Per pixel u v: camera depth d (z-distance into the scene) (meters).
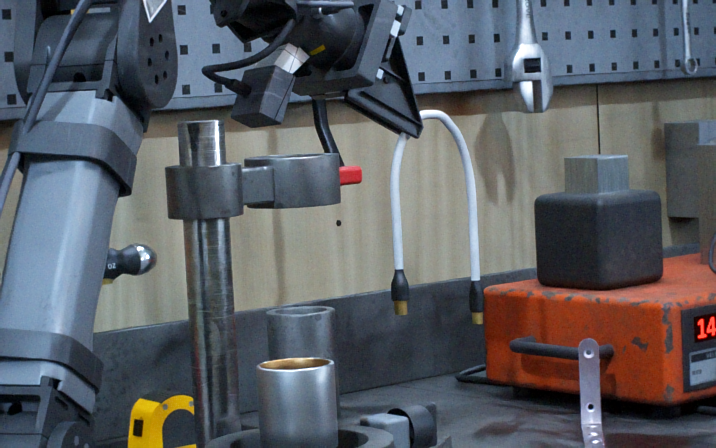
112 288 1.740
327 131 1.783
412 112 1.520
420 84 1.954
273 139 1.857
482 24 2.009
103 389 1.700
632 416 1.688
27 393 1.043
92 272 1.096
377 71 1.444
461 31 1.989
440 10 1.969
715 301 1.684
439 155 2.002
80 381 1.068
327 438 1.181
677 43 2.218
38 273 1.081
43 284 1.077
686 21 2.151
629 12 2.161
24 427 1.035
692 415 1.677
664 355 1.647
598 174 1.754
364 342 1.900
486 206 2.049
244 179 1.266
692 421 1.649
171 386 1.748
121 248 1.745
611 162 1.765
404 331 1.935
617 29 2.148
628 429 1.629
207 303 1.245
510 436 1.626
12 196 1.669
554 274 1.778
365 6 1.466
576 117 2.137
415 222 1.983
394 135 1.959
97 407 1.696
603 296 1.704
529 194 2.092
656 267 1.774
